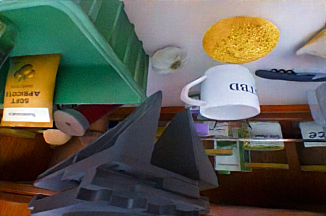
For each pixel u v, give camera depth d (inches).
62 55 10.60
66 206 3.44
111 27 5.99
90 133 14.87
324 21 7.29
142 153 3.76
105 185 3.10
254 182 23.12
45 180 4.86
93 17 4.78
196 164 4.87
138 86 7.94
